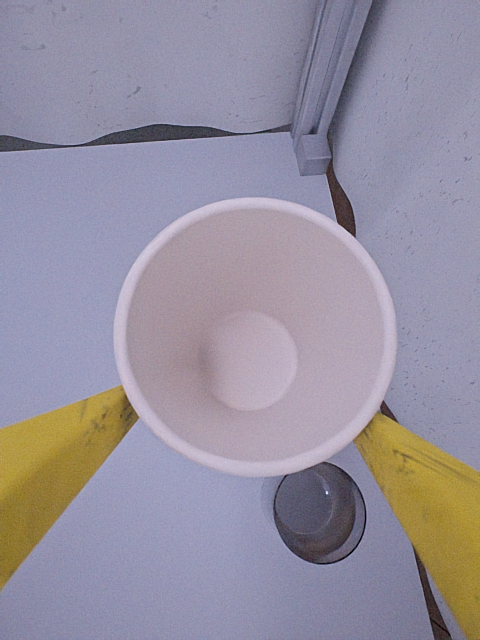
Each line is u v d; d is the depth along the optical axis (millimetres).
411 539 79
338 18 390
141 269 116
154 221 523
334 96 479
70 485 80
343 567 403
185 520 412
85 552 400
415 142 361
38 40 417
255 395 191
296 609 390
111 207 528
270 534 411
